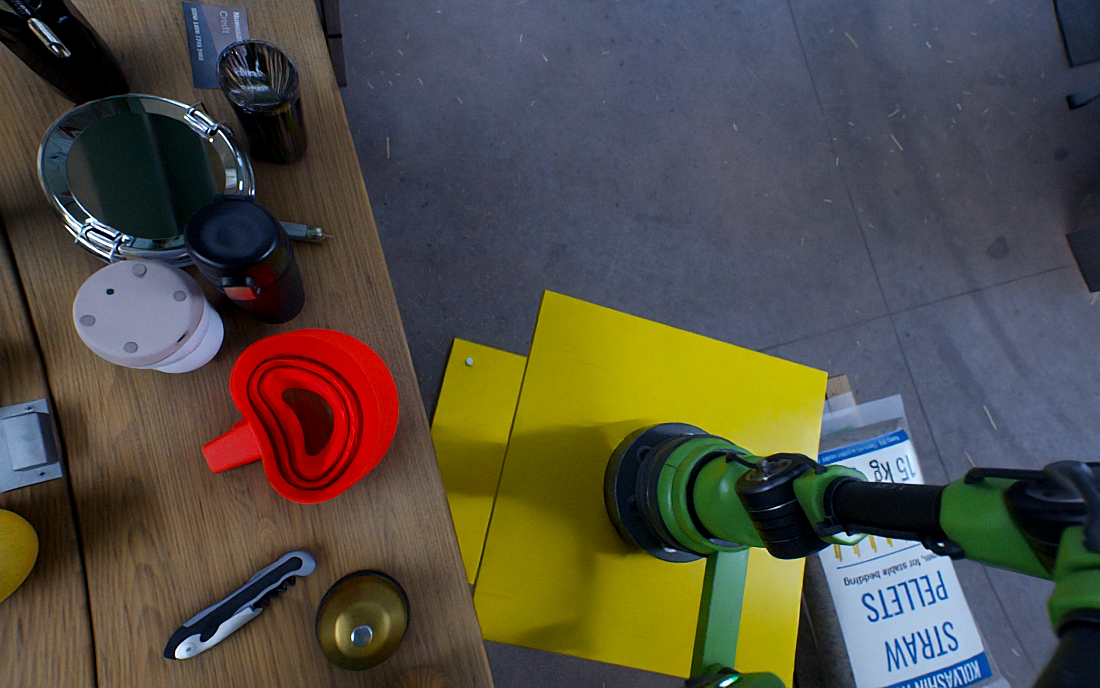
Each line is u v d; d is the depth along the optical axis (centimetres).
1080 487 35.4
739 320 185.3
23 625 54.7
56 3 53.4
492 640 79.7
